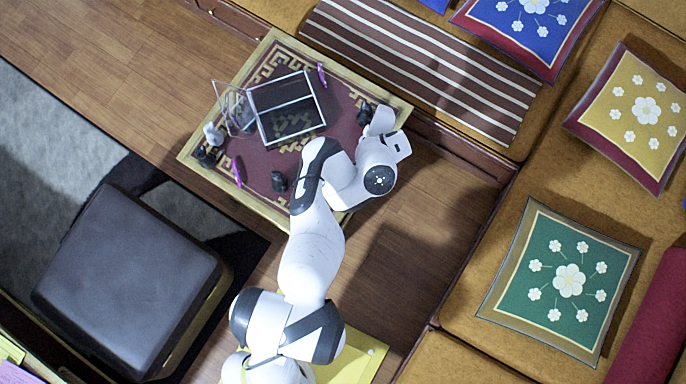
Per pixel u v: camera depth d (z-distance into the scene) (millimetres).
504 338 1864
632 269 1879
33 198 2355
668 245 1974
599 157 2061
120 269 1889
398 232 2403
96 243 1910
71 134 2450
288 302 1157
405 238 2396
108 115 2493
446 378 1817
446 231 2412
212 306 2079
